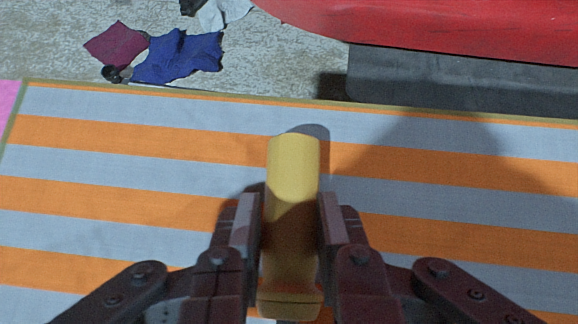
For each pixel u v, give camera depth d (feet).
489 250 0.517
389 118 0.586
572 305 0.490
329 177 0.562
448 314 0.285
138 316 0.294
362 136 0.579
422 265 0.321
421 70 2.123
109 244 0.548
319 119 0.592
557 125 0.568
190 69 3.285
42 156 0.598
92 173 0.584
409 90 2.088
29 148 0.604
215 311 0.254
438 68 2.121
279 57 3.436
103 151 0.595
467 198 0.541
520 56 1.724
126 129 0.605
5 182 0.587
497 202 0.537
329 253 0.361
